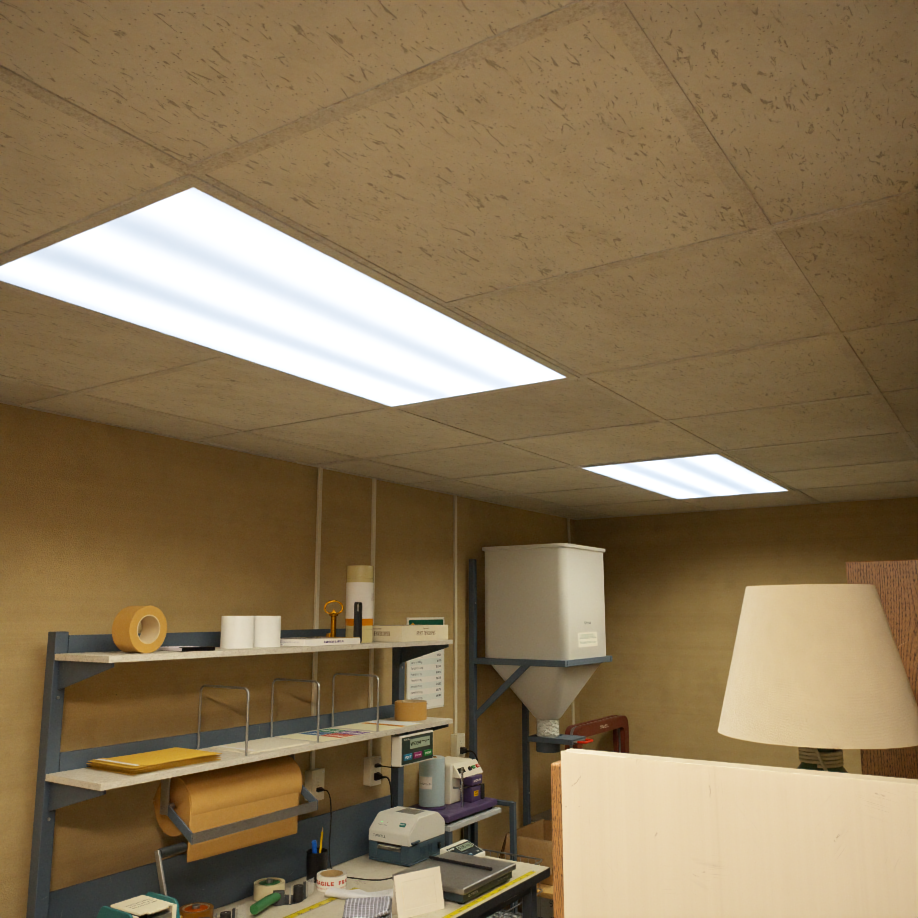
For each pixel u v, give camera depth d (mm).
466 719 4220
